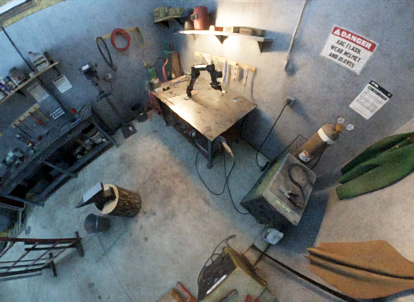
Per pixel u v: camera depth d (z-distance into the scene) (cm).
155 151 193.6
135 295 69.0
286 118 121.4
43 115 96.0
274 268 70.5
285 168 89.5
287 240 89.6
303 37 61.4
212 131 107.4
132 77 187.7
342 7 28.5
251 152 192.7
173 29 156.2
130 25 124.4
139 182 159.0
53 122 115.8
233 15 86.8
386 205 25.9
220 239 117.0
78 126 121.8
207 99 140.4
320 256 41.9
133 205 122.8
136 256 98.7
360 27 28.1
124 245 104.6
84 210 122.6
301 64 76.6
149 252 103.8
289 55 79.5
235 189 155.6
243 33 79.4
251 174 168.7
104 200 91.8
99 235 106.0
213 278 61.1
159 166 176.5
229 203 144.0
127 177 162.7
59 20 54.2
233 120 116.8
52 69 81.6
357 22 27.6
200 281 68.1
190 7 107.7
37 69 62.3
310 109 93.4
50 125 113.2
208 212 137.3
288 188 78.9
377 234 22.5
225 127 110.6
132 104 223.1
